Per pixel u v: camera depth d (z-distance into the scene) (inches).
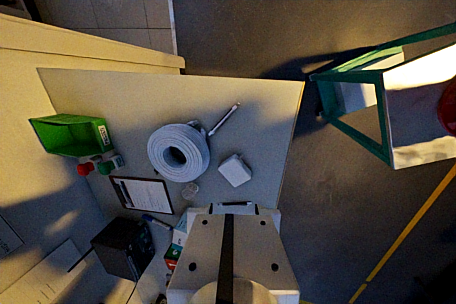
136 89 15.73
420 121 15.42
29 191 17.94
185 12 41.38
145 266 25.89
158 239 26.64
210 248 5.59
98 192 24.42
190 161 15.40
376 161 47.59
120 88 16.05
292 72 42.22
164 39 45.18
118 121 17.86
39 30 16.88
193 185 19.63
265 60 42.31
